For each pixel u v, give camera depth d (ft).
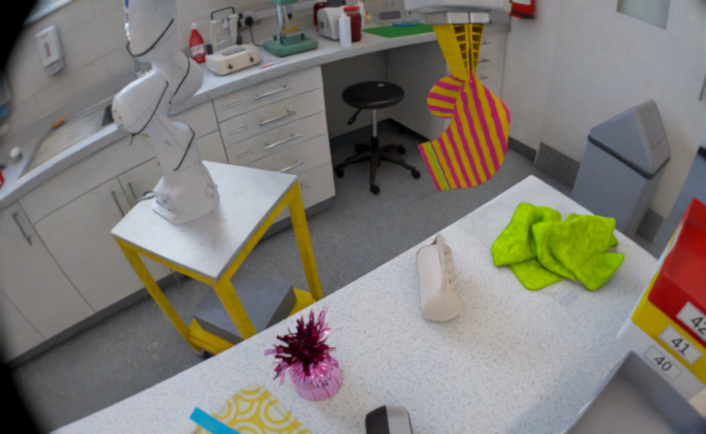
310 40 4.856
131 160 3.803
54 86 3.765
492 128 1.173
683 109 4.127
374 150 7.227
